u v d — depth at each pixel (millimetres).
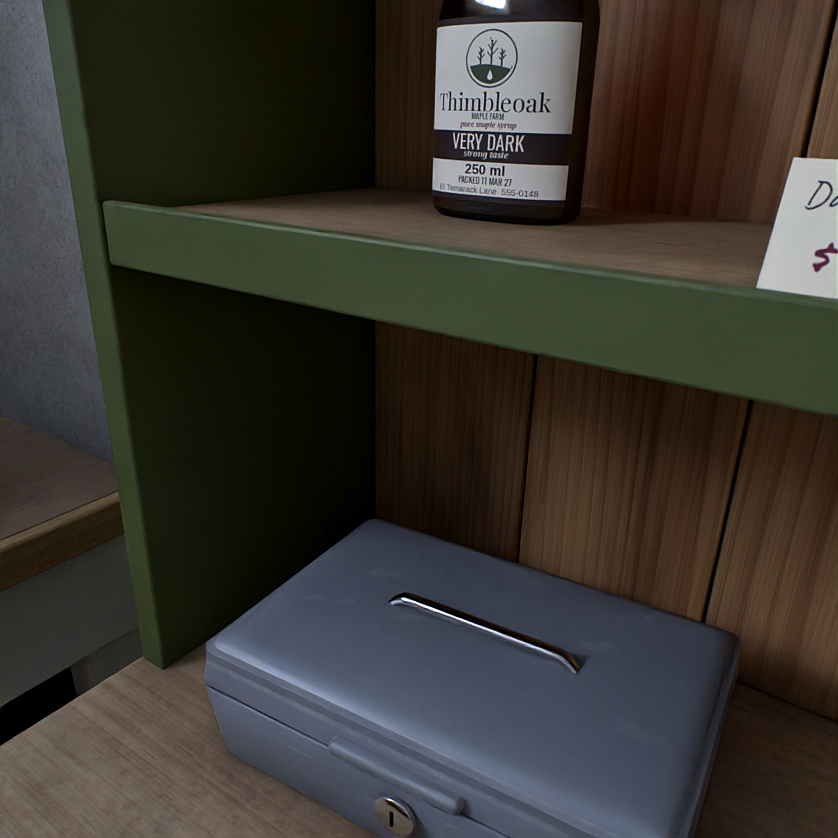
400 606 419
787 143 379
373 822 370
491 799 317
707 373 222
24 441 807
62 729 437
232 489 494
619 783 311
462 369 540
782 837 382
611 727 339
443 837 343
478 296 260
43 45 727
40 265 857
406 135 506
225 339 457
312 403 539
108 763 415
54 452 783
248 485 506
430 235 328
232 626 403
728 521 460
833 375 203
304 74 456
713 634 403
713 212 409
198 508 473
